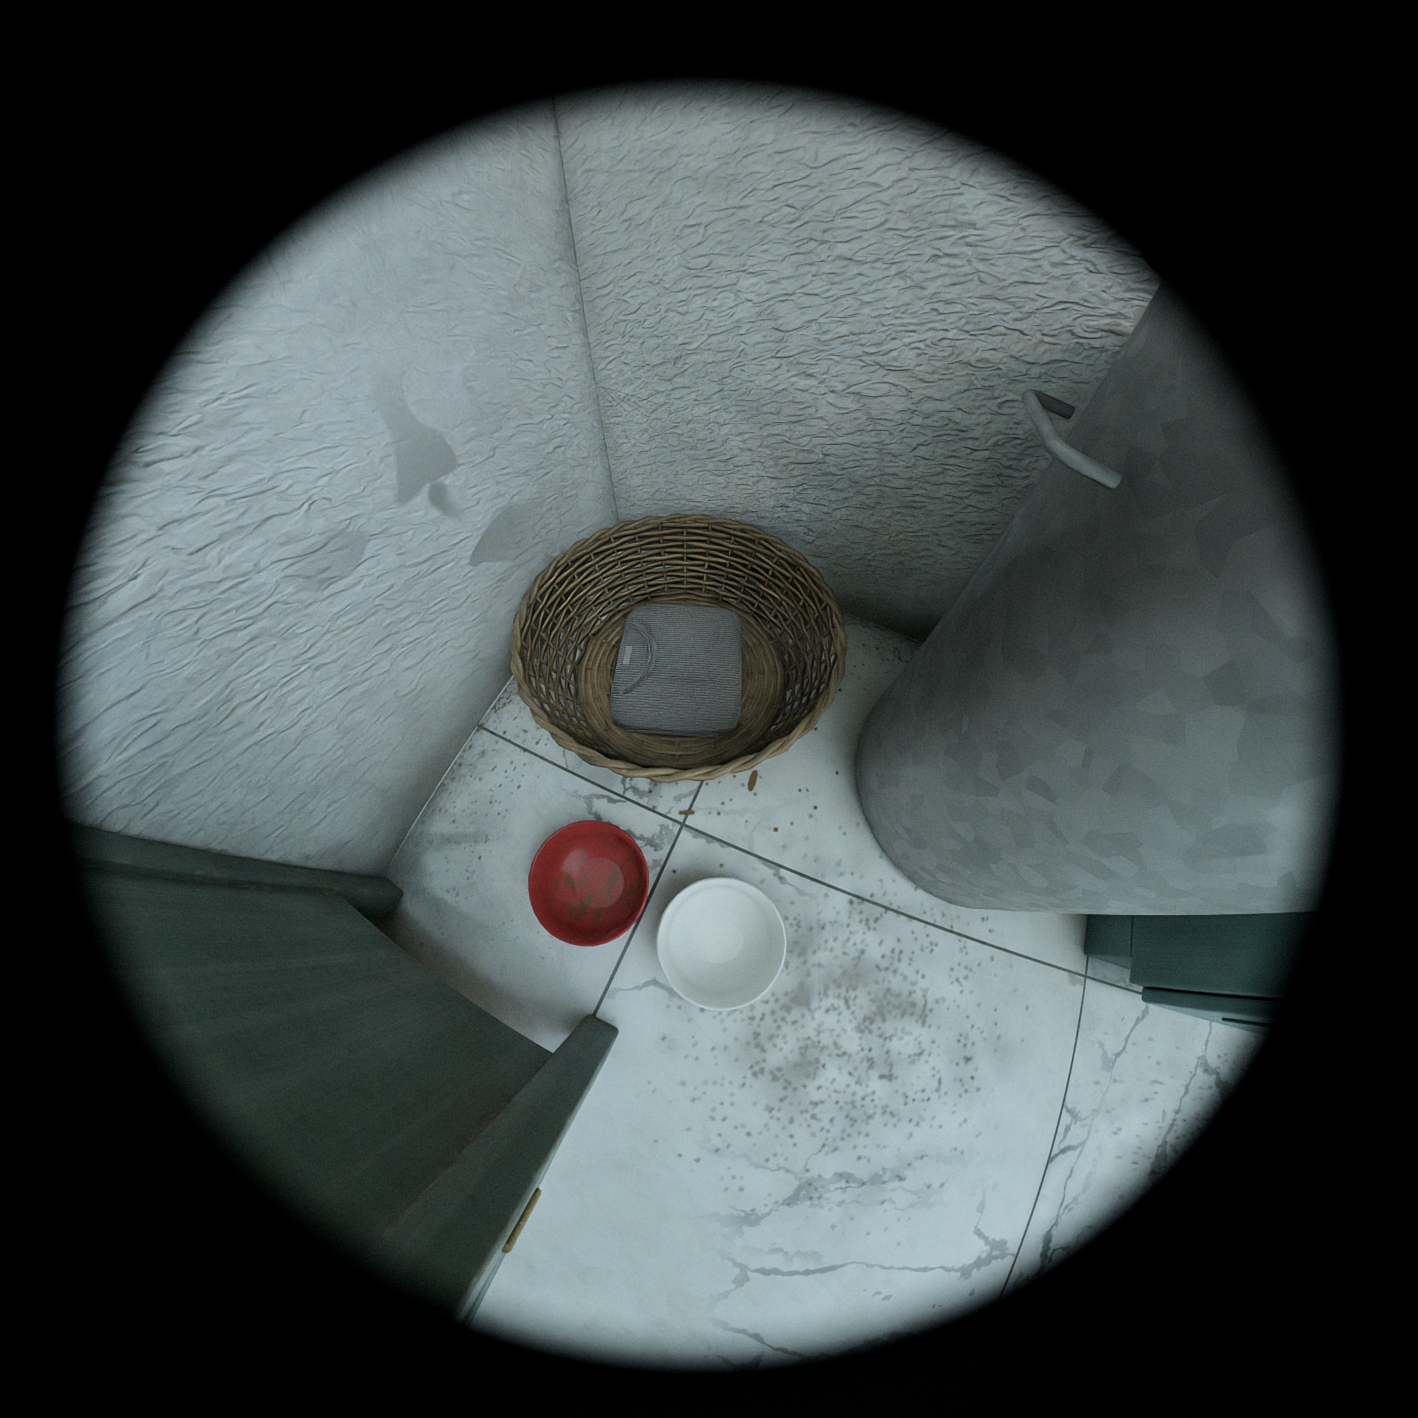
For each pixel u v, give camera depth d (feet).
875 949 1.250
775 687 1.702
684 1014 1.156
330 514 0.727
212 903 0.536
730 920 1.283
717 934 1.261
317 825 0.975
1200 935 0.767
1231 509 0.243
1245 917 0.650
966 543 1.332
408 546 0.982
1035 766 0.632
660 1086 1.045
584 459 1.557
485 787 1.494
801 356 1.027
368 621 0.953
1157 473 0.320
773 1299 0.694
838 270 0.767
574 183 0.709
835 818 1.470
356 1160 0.299
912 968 1.215
